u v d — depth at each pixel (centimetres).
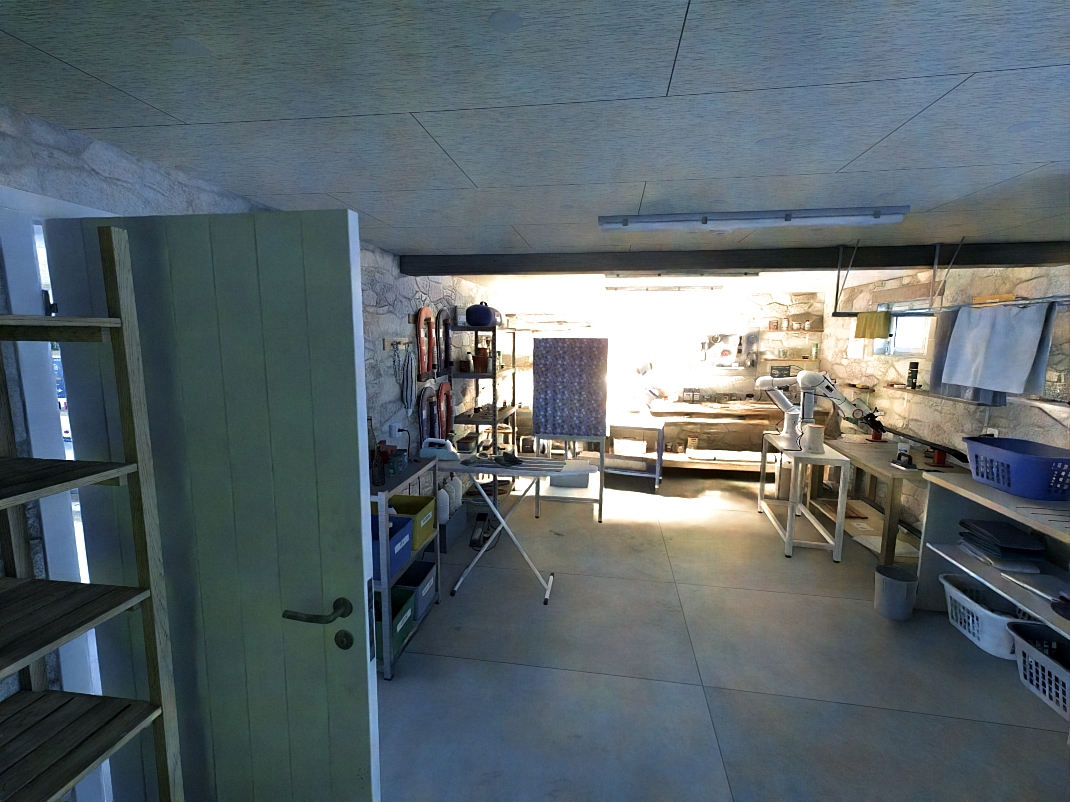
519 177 162.3
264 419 117.7
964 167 152.3
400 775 190.8
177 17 82.6
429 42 88.0
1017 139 131.2
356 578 119.0
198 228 113.9
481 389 541.9
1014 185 170.8
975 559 282.8
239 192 184.5
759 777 191.7
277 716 129.3
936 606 308.9
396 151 140.4
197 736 135.3
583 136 128.5
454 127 123.6
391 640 240.9
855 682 244.5
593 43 87.8
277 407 116.6
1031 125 122.2
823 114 115.6
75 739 107.7
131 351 106.2
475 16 80.7
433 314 394.0
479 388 533.3
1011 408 311.8
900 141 131.8
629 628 285.5
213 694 132.3
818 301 582.4
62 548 129.6
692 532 424.4
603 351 419.2
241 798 135.4
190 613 130.0
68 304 123.6
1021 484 253.5
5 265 116.1
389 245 291.5
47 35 88.8
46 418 125.0
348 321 110.1
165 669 117.1
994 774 195.9
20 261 118.9
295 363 114.0
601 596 319.7
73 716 114.0
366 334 286.6
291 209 208.7
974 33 85.6
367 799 127.4
